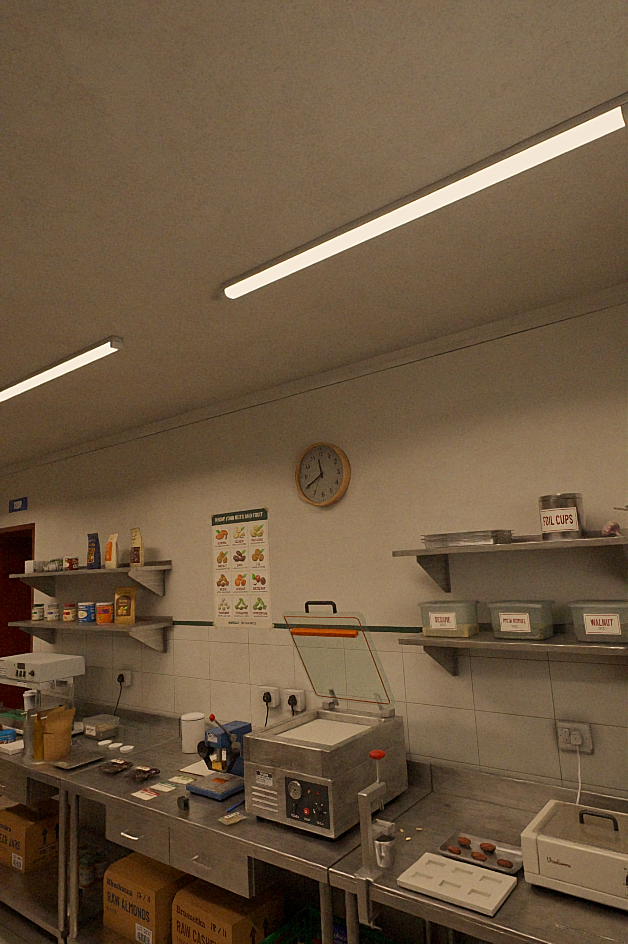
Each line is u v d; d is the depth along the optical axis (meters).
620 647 1.731
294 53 1.059
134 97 1.138
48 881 3.095
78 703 3.879
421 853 1.846
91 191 1.411
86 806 3.757
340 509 2.739
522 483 2.231
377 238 1.691
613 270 1.972
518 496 2.236
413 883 1.646
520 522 2.223
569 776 2.044
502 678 2.214
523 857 1.637
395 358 2.625
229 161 1.333
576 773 2.031
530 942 1.421
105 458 3.962
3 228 1.540
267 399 3.064
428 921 2.245
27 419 3.431
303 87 1.136
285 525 2.936
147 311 2.085
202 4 0.957
